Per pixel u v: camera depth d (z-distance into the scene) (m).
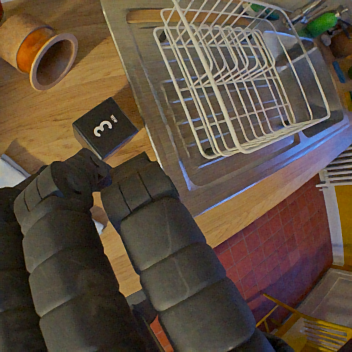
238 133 0.443
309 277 1.939
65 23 0.304
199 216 0.384
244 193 0.432
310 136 0.564
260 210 0.449
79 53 0.314
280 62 0.809
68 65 0.290
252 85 0.477
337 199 1.978
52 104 0.294
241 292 1.530
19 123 0.271
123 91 0.343
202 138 0.403
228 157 0.427
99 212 0.314
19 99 0.272
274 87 0.515
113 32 0.337
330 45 0.734
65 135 0.301
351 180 1.706
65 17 0.304
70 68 0.307
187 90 0.400
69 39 0.241
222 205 0.407
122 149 0.337
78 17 0.314
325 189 1.995
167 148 0.366
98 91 0.326
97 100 0.324
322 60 0.690
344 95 0.738
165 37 0.375
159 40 0.384
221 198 0.402
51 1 0.292
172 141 0.372
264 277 1.643
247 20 0.500
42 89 0.268
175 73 0.392
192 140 0.395
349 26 0.608
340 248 2.064
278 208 1.753
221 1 0.463
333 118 0.739
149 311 0.979
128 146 0.341
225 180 0.412
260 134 0.472
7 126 0.263
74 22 0.311
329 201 2.064
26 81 0.277
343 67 0.792
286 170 0.497
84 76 0.317
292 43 0.663
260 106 0.482
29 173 0.275
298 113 0.820
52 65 0.280
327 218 2.133
